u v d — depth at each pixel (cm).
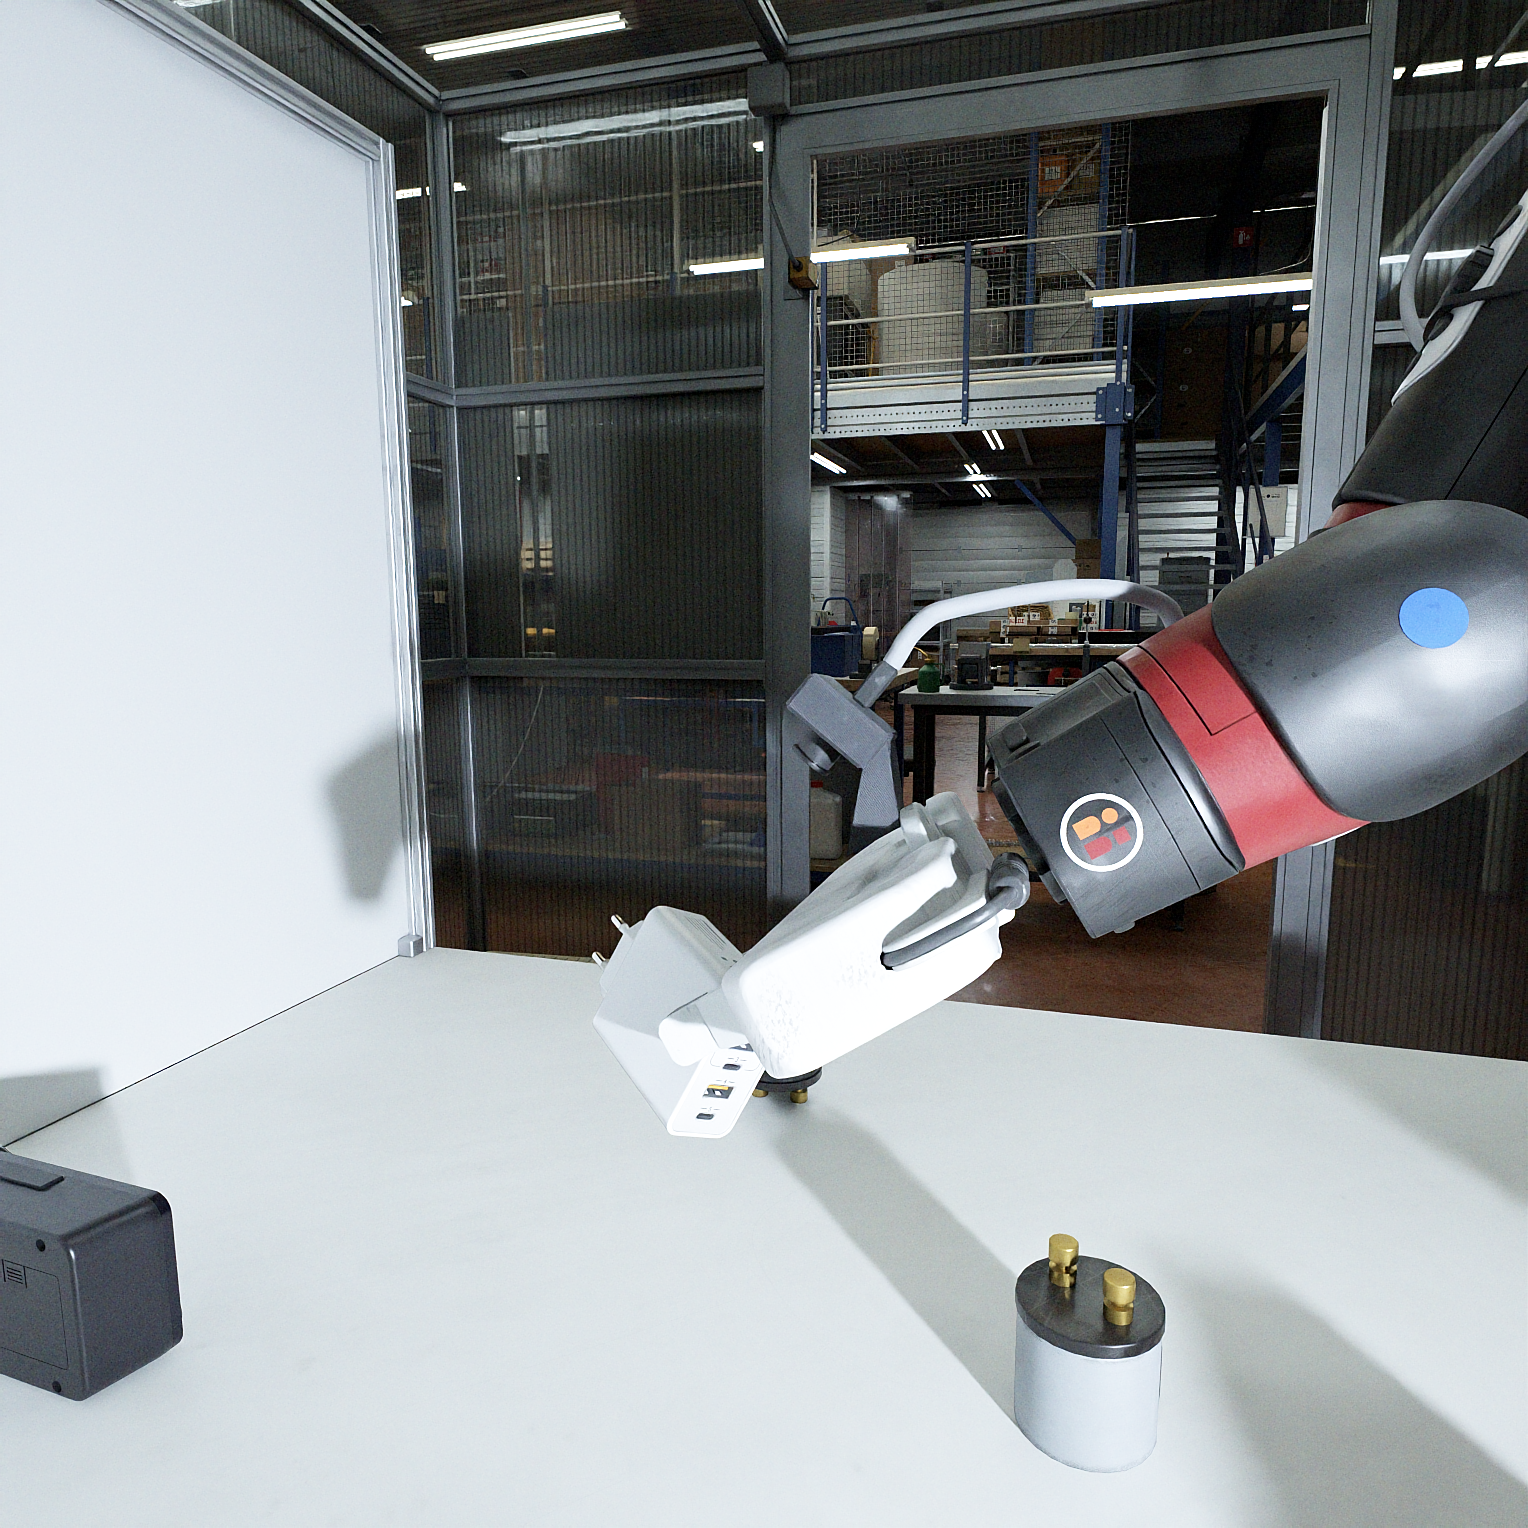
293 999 95.8
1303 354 785.7
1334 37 196.8
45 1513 41.8
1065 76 210.6
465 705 268.7
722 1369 49.6
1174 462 1208.7
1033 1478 43.3
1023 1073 81.2
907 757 457.8
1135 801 30.5
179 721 82.8
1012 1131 72.1
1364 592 31.3
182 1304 54.5
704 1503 42.2
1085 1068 82.0
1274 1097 77.0
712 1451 44.8
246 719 89.2
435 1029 90.3
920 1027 90.2
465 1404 47.5
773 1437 45.5
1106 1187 65.1
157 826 81.2
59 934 73.9
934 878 29.8
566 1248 59.1
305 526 94.8
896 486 1521.9
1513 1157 68.4
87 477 74.5
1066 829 31.0
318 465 96.1
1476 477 43.4
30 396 70.4
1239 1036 88.0
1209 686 32.6
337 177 96.9
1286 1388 48.2
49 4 70.6
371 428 102.7
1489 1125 72.6
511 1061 83.8
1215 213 1432.0
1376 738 31.0
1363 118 195.9
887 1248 59.0
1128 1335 43.2
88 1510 42.0
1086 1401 43.2
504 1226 61.3
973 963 29.5
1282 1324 52.5
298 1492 42.8
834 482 1304.8
